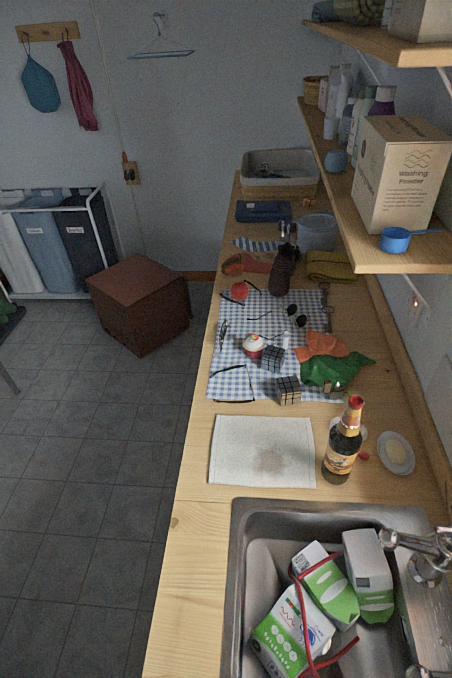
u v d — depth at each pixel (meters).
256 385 1.081
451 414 0.804
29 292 2.926
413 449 0.903
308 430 0.953
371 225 0.825
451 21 0.557
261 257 1.629
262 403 1.033
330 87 1.533
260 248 1.681
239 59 2.114
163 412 2.137
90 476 1.861
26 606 1.455
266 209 1.888
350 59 1.841
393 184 0.762
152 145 2.467
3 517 1.726
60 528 1.677
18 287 2.903
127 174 2.520
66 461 1.931
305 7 1.938
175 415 2.117
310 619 0.690
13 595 1.485
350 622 0.697
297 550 0.892
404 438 0.909
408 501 0.810
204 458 0.915
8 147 2.550
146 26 2.047
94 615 1.423
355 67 1.738
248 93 2.222
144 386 2.293
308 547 0.796
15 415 2.175
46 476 1.873
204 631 0.658
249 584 0.844
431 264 0.735
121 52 2.136
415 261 0.745
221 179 2.579
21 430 2.092
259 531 0.888
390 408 0.997
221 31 2.035
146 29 2.056
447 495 0.789
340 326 1.258
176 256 3.023
